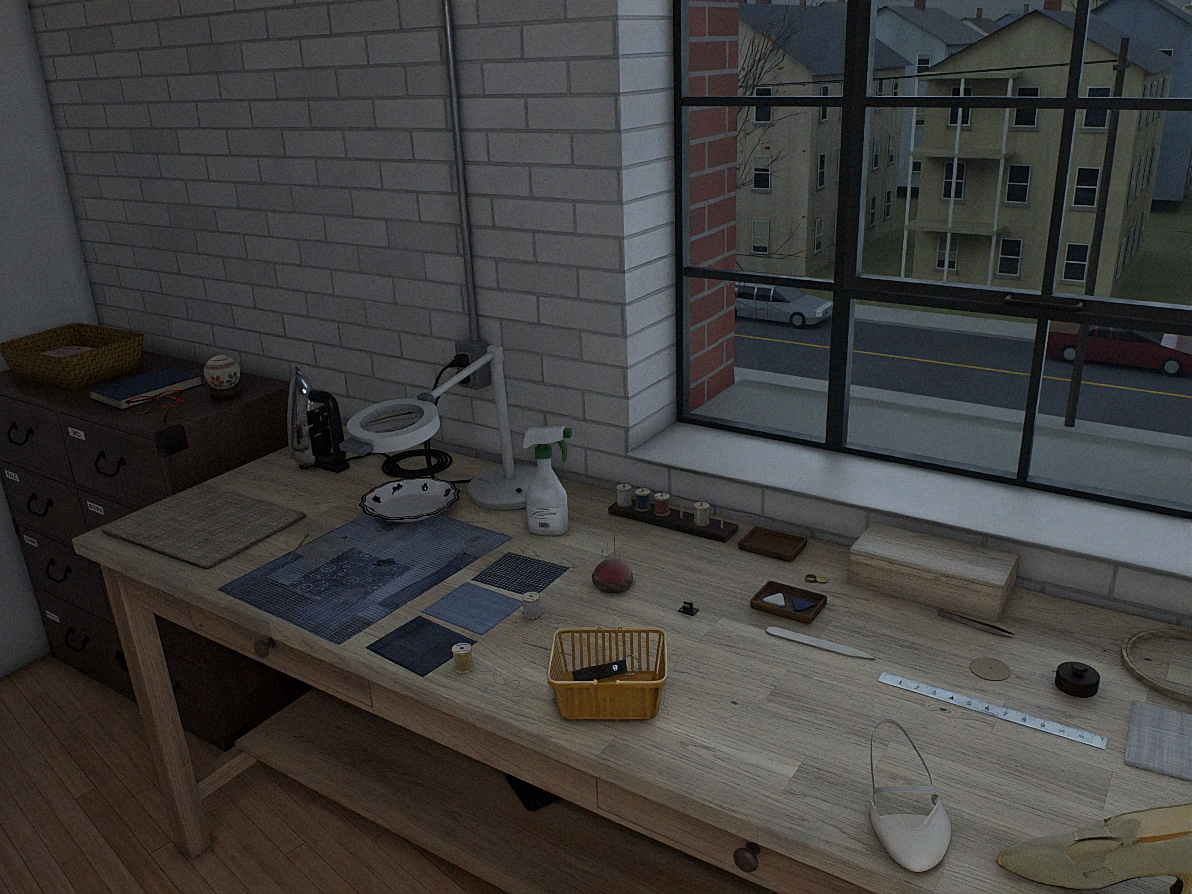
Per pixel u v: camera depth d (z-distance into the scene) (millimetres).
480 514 2060
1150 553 1608
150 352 2984
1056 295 1723
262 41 2293
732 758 1330
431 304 2278
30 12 2768
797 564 1814
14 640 3074
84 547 2002
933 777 1279
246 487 2235
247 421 2528
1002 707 1404
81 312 3069
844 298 1935
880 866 1144
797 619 1634
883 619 1632
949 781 1270
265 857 2330
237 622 1755
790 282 1992
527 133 1970
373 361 2455
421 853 2328
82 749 2721
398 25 2057
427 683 1515
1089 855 1066
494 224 2096
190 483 2417
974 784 1263
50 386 2706
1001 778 1271
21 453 2776
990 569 1631
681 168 2034
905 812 1223
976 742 1338
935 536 1746
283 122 2345
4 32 2724
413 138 2139
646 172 1953
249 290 2635
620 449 2114
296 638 1663
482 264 2152
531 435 1893
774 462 2016
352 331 2461
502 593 1758
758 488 1954
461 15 1961
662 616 1668
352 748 2387
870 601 1686
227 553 1915
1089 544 1645
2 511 2971
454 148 2063
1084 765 1286
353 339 2469
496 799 2207
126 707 2896
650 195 1982
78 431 2537
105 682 2992
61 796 2545
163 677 2170
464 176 2087
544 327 2116
